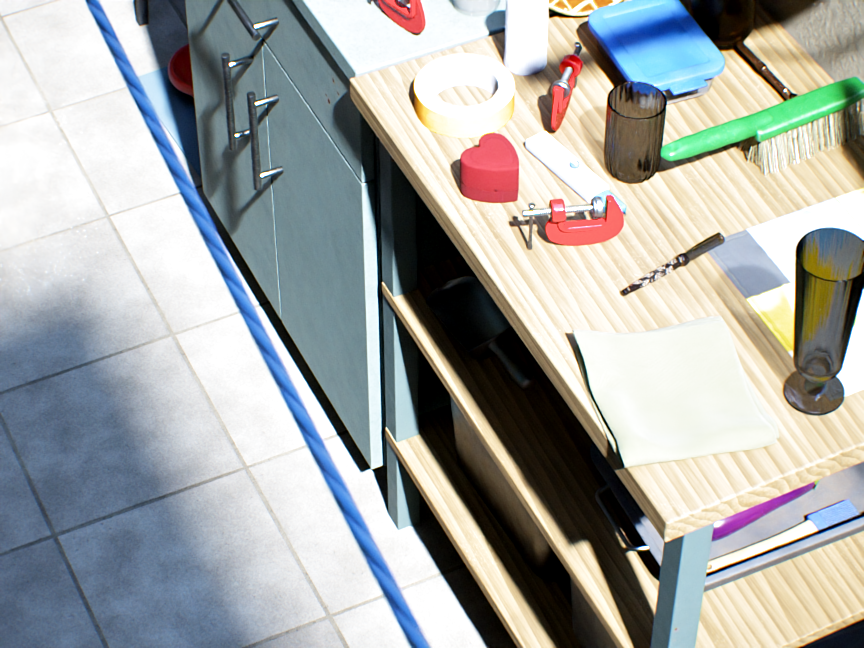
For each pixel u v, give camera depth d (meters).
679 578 2.193
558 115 2.474
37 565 3.065
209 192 3.456
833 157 2.468
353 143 2.683
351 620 3.000
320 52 2.689
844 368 2.236
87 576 3.052
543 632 2.752
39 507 3.142
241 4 2.948
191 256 3.508
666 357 2.241
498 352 2.675
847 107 2.488
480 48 2.605
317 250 2.983
